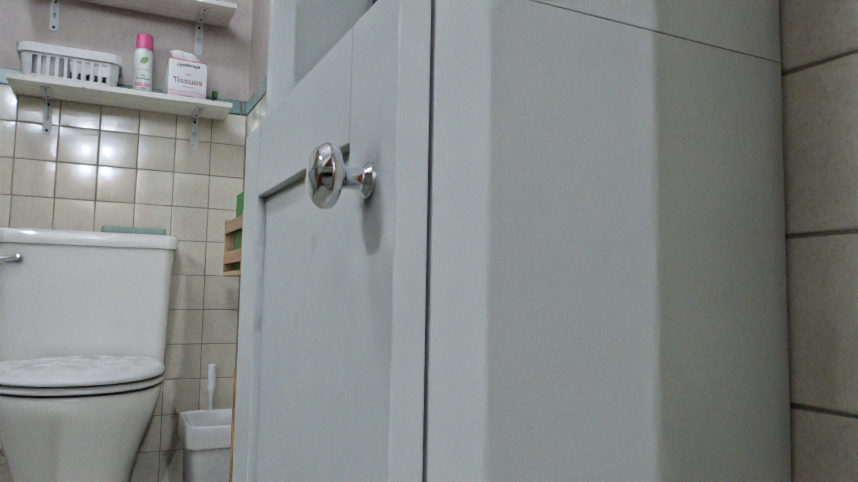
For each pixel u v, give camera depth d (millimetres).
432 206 324
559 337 352
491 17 346
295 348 496
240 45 2273
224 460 1706
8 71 1961
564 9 368
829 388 409
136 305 1890
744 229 420
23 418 1363
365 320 344
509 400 335
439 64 331
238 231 1907
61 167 2008
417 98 326
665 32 401
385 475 310
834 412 407
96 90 1911
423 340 319
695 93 409
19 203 1954
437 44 331
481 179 337
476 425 326
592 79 373
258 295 607
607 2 382
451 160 330
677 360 387
